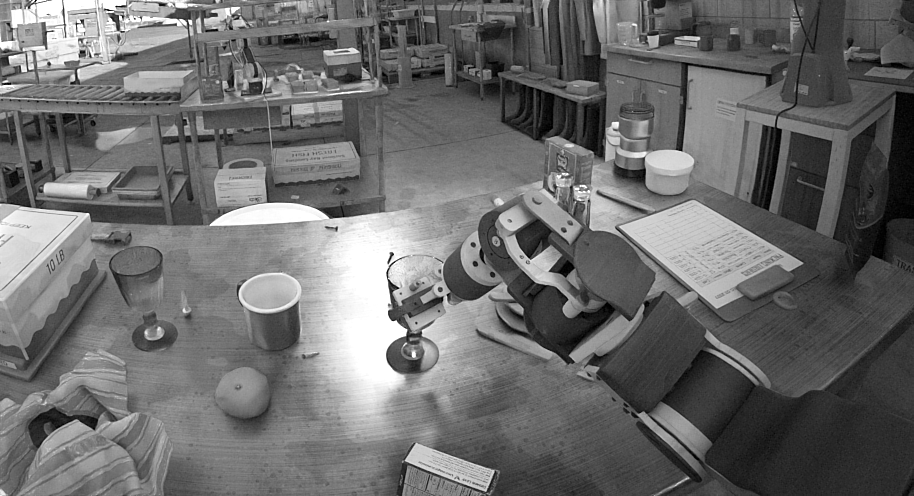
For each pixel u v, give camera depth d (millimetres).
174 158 3719
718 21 1640
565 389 272
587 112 2434
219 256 724
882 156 161
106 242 769
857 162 502
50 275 488
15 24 13264
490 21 5031
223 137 4174
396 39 8775
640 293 166
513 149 2877
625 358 145
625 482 137
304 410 344
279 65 9484
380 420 312
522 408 271
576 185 587
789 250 259
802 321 164
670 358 127
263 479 248
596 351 173
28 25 2883
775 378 136
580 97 2362
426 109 4466
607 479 148
